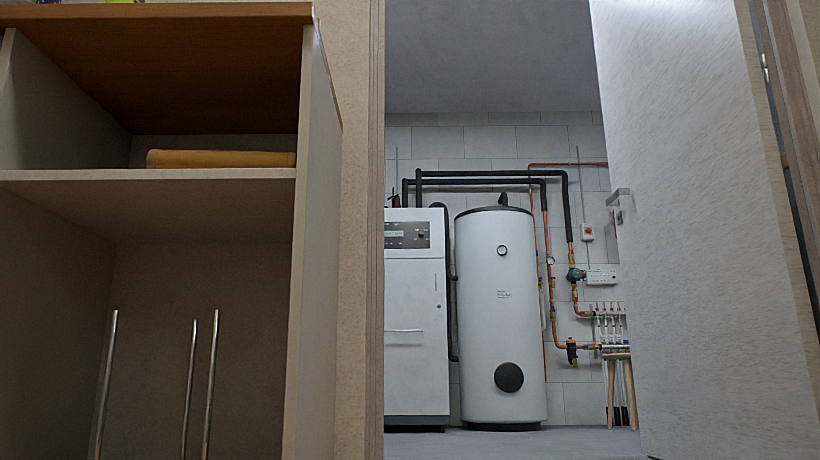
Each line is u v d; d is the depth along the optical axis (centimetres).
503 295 365.7
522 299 367.8
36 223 96.4
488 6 341.3
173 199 94.2
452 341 419.0
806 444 129.9
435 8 342.7
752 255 149.7
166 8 90.0
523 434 327.3
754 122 148.3
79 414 108.5
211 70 104.5
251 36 94.5
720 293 165.1
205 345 117.2
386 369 350.0
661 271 203.1
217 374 115.5
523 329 362.0
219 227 110.7
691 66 180.7
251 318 118.7
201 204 96.9
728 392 161.4
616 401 395.2
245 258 122.3
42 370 97.6
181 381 115.1
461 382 372.0
